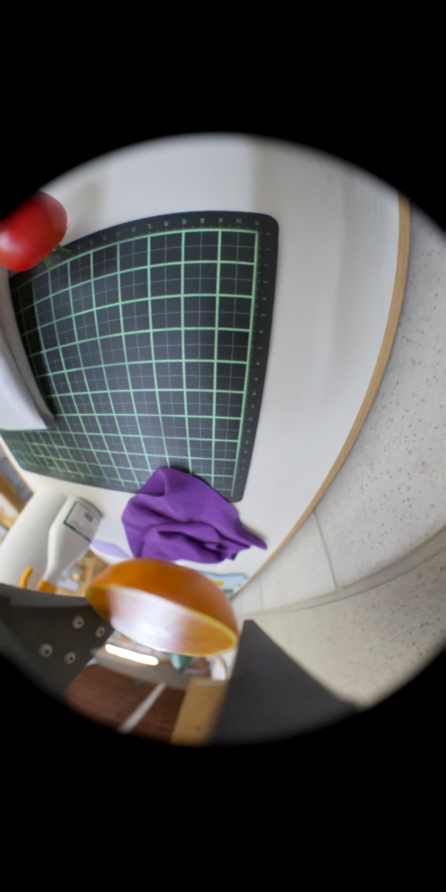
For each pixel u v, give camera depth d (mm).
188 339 124
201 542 331
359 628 95
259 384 143
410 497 95
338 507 197
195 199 59
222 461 195
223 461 195
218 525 266
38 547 188
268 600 373
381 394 135
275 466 200
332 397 147
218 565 440
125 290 99
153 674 3830
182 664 398
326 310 104
